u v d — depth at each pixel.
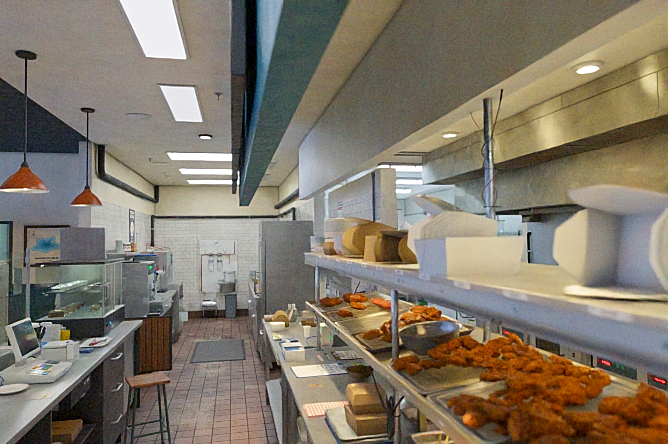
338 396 2.340
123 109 4.614
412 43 2.448
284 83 1.093
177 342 8.359
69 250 5.030
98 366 3.588
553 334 0.765
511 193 4.611
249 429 4.486
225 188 11.281
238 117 1.850
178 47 3.111
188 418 4.785
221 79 3.791
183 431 4.461
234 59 1.373
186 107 4.518
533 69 1.522
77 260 4.690
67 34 2.930
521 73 1.558
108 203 6.872
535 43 1.459
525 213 5.807
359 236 2.207
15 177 3.092
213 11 2.661
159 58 3.336
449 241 1.140
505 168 4.441
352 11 2.684
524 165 4.296
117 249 7.395
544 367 1.281
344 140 3.935
